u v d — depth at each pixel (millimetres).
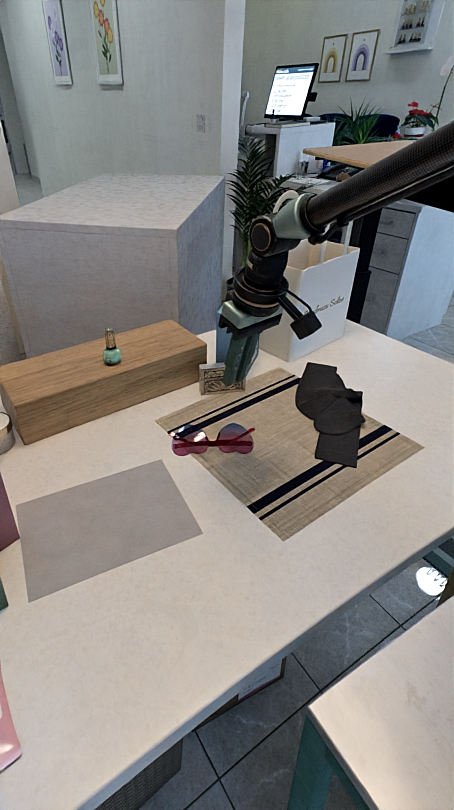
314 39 5524
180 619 549
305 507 686
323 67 5500
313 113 5790
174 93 2815
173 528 657
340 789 1023
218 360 964
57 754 450
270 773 1043
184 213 1553
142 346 941
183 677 498
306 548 628
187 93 2707
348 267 1039
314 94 2978
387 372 1006
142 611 558
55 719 472
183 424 859
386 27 4811
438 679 485
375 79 5032
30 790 430
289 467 757
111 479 742
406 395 931
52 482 741
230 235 2885
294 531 650
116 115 3520
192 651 519
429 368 1017
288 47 5857
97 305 1587
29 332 1717
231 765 1054
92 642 530
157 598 571
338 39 5259
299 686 1177
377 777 422
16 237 1523
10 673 508
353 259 1038
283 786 1026
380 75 4977
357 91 5234
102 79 3518
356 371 1012
